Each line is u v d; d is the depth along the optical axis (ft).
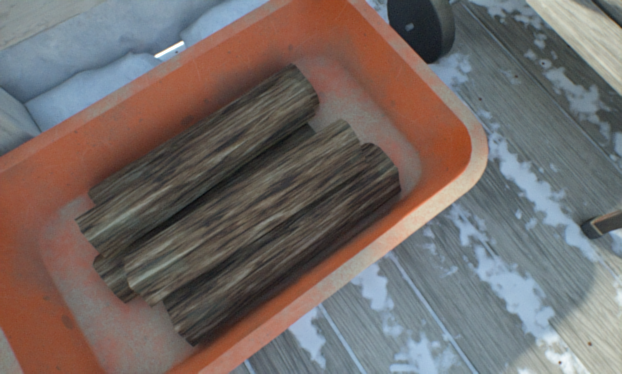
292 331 2.067
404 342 2.054
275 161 1.988
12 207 2.047
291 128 2.104
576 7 1.779
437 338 2.060
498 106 2.449
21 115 2.112
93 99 2.284
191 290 1.916
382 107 2.390
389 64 2.196
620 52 1.710
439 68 2.523
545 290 2.130
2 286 1.848
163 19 2.396
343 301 2.114
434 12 2.107
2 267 1.915
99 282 2.119
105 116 2.033
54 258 2.156
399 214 1.976
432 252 2.188
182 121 2.323
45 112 2.262
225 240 1.882
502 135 2.392
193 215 1.891
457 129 2.037
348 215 2.070
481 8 2.660
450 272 2.156
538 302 2.109
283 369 2.018
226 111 2.212
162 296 1.837
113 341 2.034
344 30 2.337
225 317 1.969
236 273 1.927
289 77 2.285
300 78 2.293
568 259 2.178
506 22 2.627
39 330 1.851
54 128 1.985
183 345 2.029
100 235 1.844
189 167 1.934
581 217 2.246
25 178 2.006
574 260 2.176
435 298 2.117
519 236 2.214
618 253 2.187
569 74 2.513
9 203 2.029
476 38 2.592
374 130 2.377
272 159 2.134
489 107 2.446
